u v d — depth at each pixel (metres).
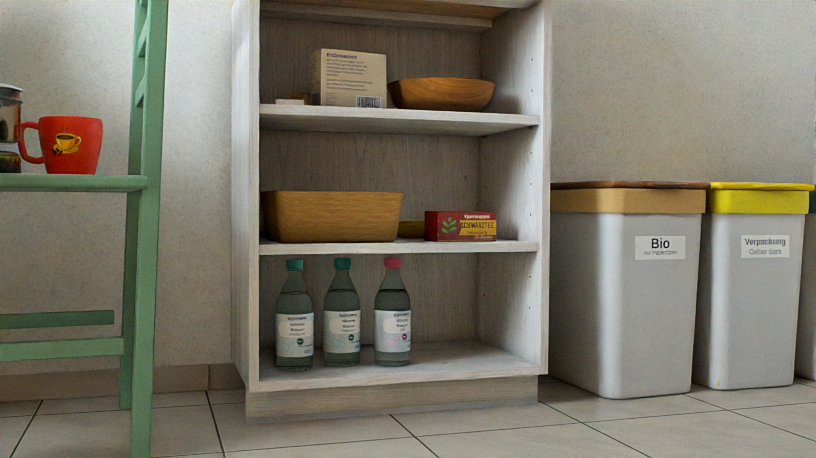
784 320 1.827
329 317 1.602
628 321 1.703
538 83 1.635
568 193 1.818
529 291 1.677
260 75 1.777
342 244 1.515
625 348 1.704
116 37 1.707
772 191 1.791
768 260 1.805
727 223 1.770
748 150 2.193
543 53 1.614
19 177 1.196
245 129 1.500
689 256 1.747
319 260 1.828
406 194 1.885
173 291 1.757
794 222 1.819
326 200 1.535
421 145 1.892
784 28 2.217
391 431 1.464
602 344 1.722
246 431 1.457
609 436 1.438
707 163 2.154
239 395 1.733
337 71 1.580
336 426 1.495
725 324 1.785
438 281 1.914
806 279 1.906
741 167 2.187
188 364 1.771
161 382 1.742
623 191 1.673
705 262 1.814
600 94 2.053
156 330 1.749
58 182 1.216
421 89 1.615
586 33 2.036
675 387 1.756
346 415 1.559
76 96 1.687
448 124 1.644
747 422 1.534
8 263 1.658
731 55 2.167
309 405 1.539
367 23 1.828
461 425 1.507
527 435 1.443
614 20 2.059
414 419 1.548
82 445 1.362
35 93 1.664
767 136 2.210
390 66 1.864
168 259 1.752
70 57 1.682
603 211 1.693
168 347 1.757
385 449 1.355
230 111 1.782
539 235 1.633
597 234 1.725
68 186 1.224
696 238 1.752
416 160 1.889
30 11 1.656
